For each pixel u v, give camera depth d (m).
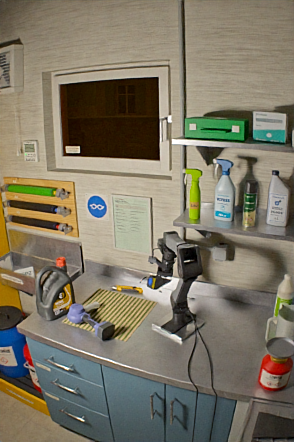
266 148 1.332
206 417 1.366
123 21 1.618
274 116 1.347
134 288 1.951
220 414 1.329
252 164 1.610
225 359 1.408
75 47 1.767
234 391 1.225
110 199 1.980
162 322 1.658
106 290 1.967
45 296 1.657
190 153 1.715
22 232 2.315
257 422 1.056
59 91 1.963
